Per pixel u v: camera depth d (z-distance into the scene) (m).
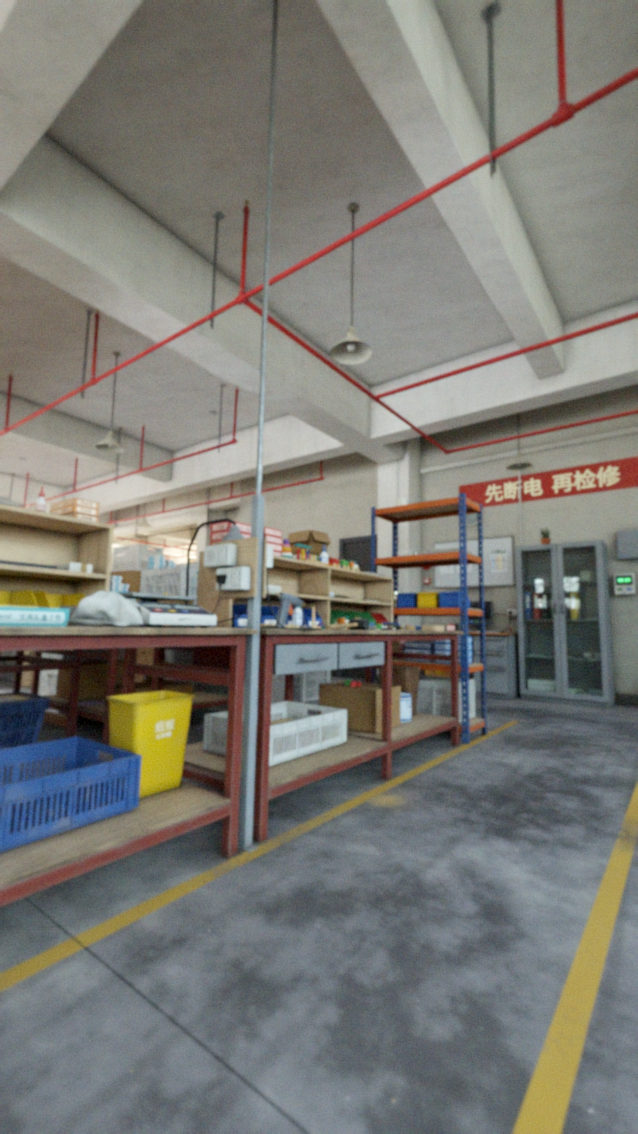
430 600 3.719
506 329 5.014
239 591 1.858
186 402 6.809
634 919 1.356
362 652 2.390
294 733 2.211
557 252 3.989
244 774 1.755
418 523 7.002
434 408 5.667
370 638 2.465
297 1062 0.891
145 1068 0.874
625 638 5.392
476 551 6.510
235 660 1.738
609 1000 1.058
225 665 2.050
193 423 7.516
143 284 3.620
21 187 2.972
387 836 1.850
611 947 1.233
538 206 3.563
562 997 1.061
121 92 2.861
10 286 4.531
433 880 1.536
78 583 2.018
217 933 1.253
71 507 1.833
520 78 2.748
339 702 2.927
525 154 3.179
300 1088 0.842
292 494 8.682
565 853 1.744
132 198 3.564
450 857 1.692
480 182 2.884
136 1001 1.026
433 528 6.941
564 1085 0.859
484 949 1.213
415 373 5.875
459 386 5.505
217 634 1.668
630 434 5.579
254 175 3.361
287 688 2.999
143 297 3.614
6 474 10.312
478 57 2.652
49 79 2.172
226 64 2.707
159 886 1.470
